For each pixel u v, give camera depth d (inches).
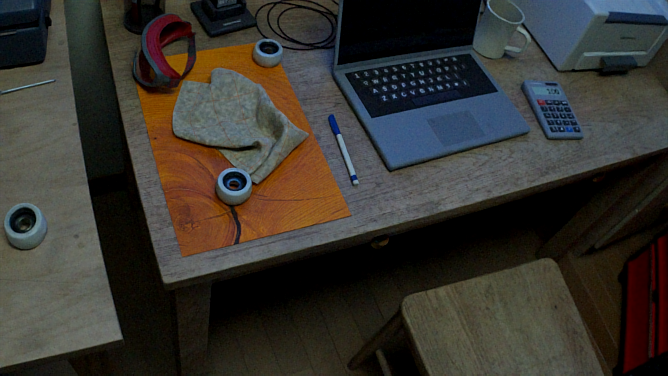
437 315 44.67
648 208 63.25
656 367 56.55
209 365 55.96
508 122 41.23
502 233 73.39
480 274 69.17
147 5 40.20
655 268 64.93
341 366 59.08
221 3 39.62
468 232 72.23
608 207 59.05
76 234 25.17
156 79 34.39
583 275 72.72
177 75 35.05
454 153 39.07
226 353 57.08
